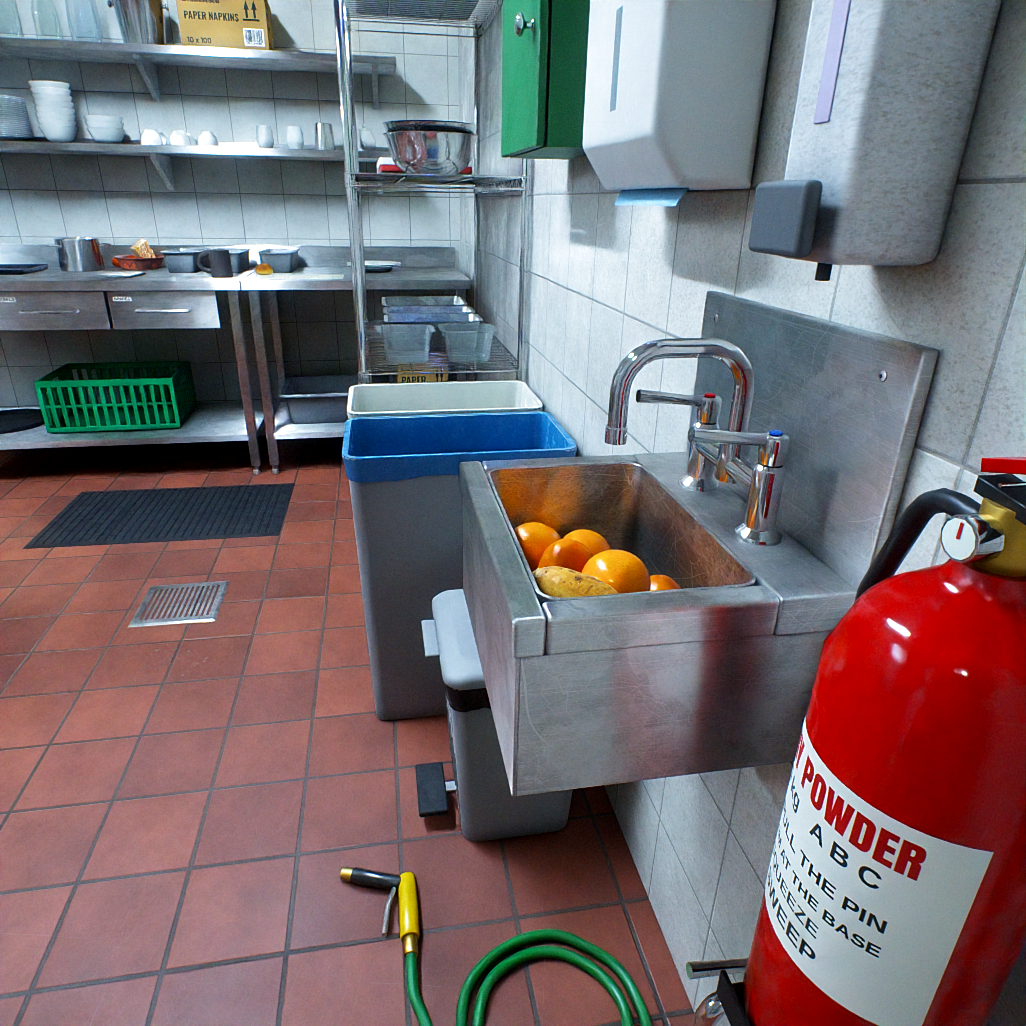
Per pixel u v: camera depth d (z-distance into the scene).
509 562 0.680
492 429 1.742
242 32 2.856
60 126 2.920
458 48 3.229
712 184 0.798
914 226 0.527
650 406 1.157
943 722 0.385
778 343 0.750
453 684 1.204
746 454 0.770
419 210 3.487
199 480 3.182
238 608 2.195
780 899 0.518
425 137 1.933
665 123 0.760
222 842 1.397
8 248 3.235
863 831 0.432
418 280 3.001
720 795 0.980
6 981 1.144
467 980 1.140
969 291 0.523
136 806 1.476
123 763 1.588
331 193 3.390
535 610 0.600
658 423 1.128
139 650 1.984
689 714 0.665
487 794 1.347
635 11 0.788
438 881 1.324
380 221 3.476
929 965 0.436
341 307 3.606
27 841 1.392
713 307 0.890
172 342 3.535
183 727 1.698
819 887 0.472
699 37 0.733
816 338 0.684
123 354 3.518
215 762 1.595
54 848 1.378
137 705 1.769
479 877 1.334
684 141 0.771
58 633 2.054
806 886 0.484
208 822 1.441
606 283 1.343
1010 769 0.373
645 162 0.834
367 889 1.307
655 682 0.642
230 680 1.867
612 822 1.457
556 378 1.766
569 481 0.946
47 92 2.867
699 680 0.650
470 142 2.007
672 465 0.940
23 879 1.315
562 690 0.627
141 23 2.816
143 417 3.336
